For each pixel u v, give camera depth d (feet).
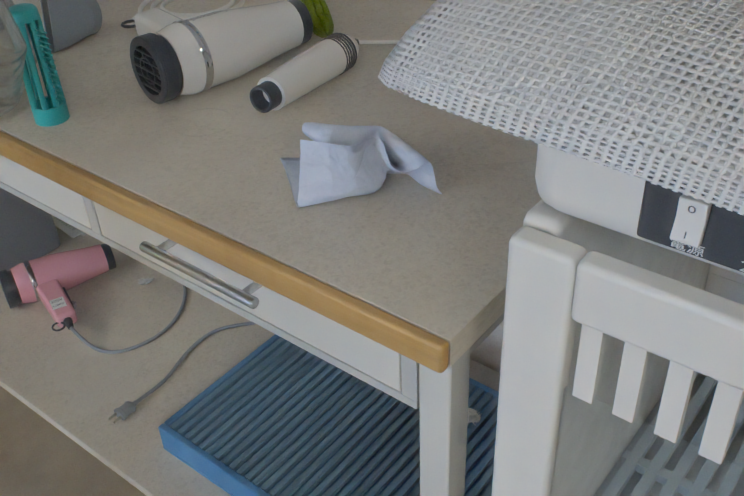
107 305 5.480
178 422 4.397
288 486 4.221
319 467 4.141
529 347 1.827
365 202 2.572
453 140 2.864
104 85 3.343
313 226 2.478
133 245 3.313
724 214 1.463
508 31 1.536
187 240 2.537
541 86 1.430
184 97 3.224
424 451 2.490
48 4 3.522
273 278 2.342
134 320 5.346
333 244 2.400
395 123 2.981
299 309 2.791
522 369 1.875
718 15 1.476
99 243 6.058
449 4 1.670
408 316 2.132
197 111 3.122
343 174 2.479
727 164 1.254
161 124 3.049
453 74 1.517
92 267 5.570
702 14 1.483
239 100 3.183
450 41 1.566
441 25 1.610
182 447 4.302
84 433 4.590
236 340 5.153
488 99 1.455
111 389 4.855
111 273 5.760
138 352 5.101
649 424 3.043
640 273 1.596
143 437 4.549
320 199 2.532
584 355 1.765
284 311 2.855
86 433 4.589
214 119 3.064
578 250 1.665
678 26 1.459
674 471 2.821
